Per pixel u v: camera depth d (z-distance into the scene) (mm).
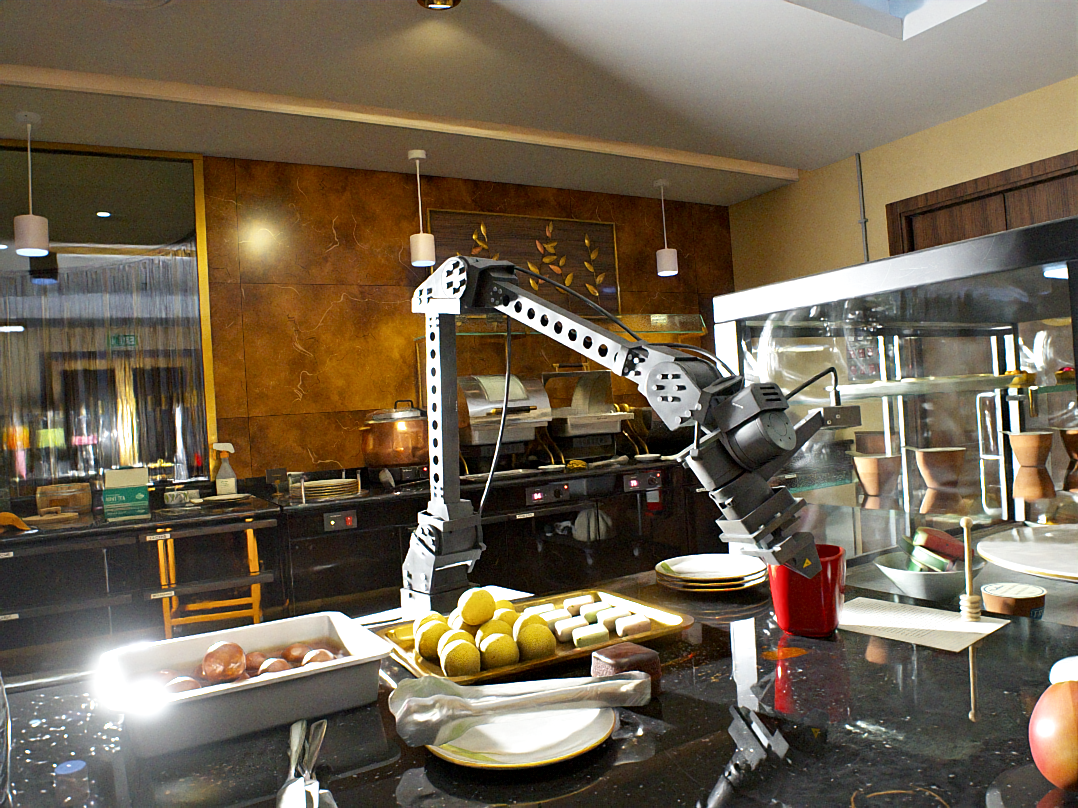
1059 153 3164
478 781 525
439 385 1153
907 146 3793
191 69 2585
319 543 2735
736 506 795
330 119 3056
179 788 534
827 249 4268
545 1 2328
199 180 3309
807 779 493
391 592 2862
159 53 2450
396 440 3234
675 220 4692
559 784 513
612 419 3749
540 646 750
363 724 638
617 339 915
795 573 780
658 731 588
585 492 3311
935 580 1057
